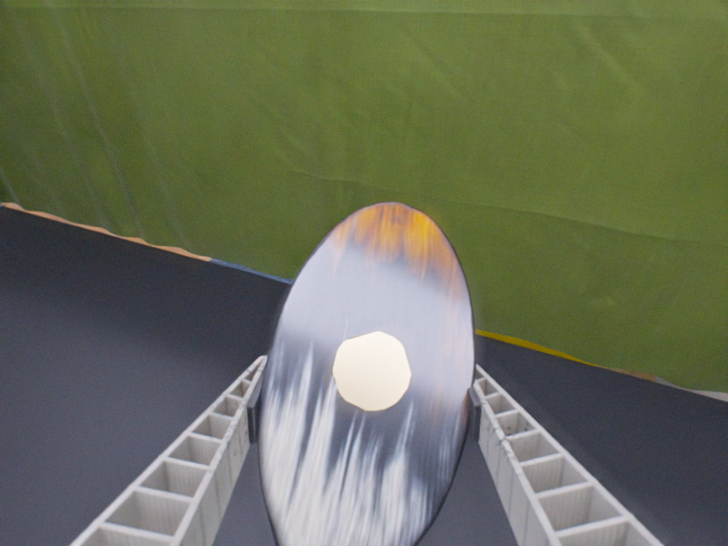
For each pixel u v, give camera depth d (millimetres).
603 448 461
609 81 388
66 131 734
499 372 546
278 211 641
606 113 402
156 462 101
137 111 648
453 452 130
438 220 537
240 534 406
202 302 674
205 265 751
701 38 343
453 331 141
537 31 390
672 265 451
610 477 436
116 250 799
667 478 433
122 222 814
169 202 733
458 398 135
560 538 81
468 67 426
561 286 518
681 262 447
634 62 372
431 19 420
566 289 517
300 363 135
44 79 686
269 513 122
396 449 129
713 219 415
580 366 549
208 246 754
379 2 428
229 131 593
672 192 411
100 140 720
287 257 688
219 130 601
